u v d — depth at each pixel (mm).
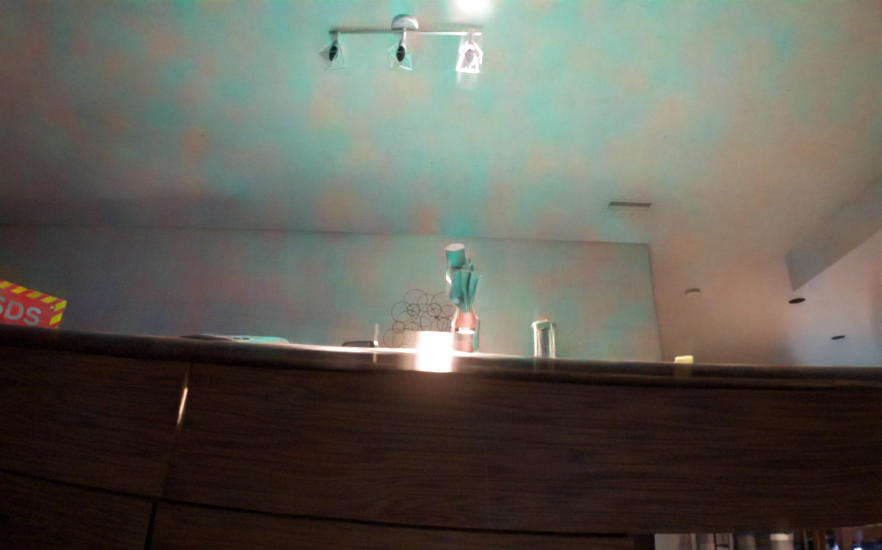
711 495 590
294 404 653
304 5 1867
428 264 3398
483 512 592
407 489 605
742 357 5769
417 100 2319
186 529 575
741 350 5521
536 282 3320
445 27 1939
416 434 633
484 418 639
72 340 682
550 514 589
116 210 3401
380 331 3201
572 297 3268
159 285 3381
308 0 1845
